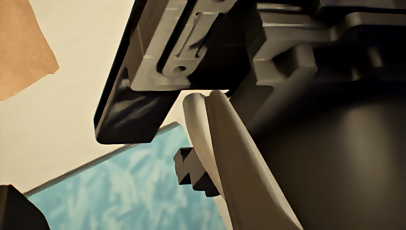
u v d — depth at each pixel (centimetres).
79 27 167.1
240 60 16.8
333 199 15.0
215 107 9.8
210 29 14.8
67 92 168.1
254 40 13.9
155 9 14.3
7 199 10.9
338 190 15.0
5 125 164.6
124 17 170.0
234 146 9.1
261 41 13.6
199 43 15.3
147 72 16.1
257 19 13.8
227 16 14.8
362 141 15.3
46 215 165.4
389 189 14.7
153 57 15.4
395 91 15.8
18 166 166.6
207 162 15.5
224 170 8.9
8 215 10.7
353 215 14.7
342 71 14.8
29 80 97.9
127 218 171.4
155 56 15.4
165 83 16.8
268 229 7.9
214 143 9.4
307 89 14.7
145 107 19.3
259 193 8.3
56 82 167.0
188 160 19.9
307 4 14.1
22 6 106.1
